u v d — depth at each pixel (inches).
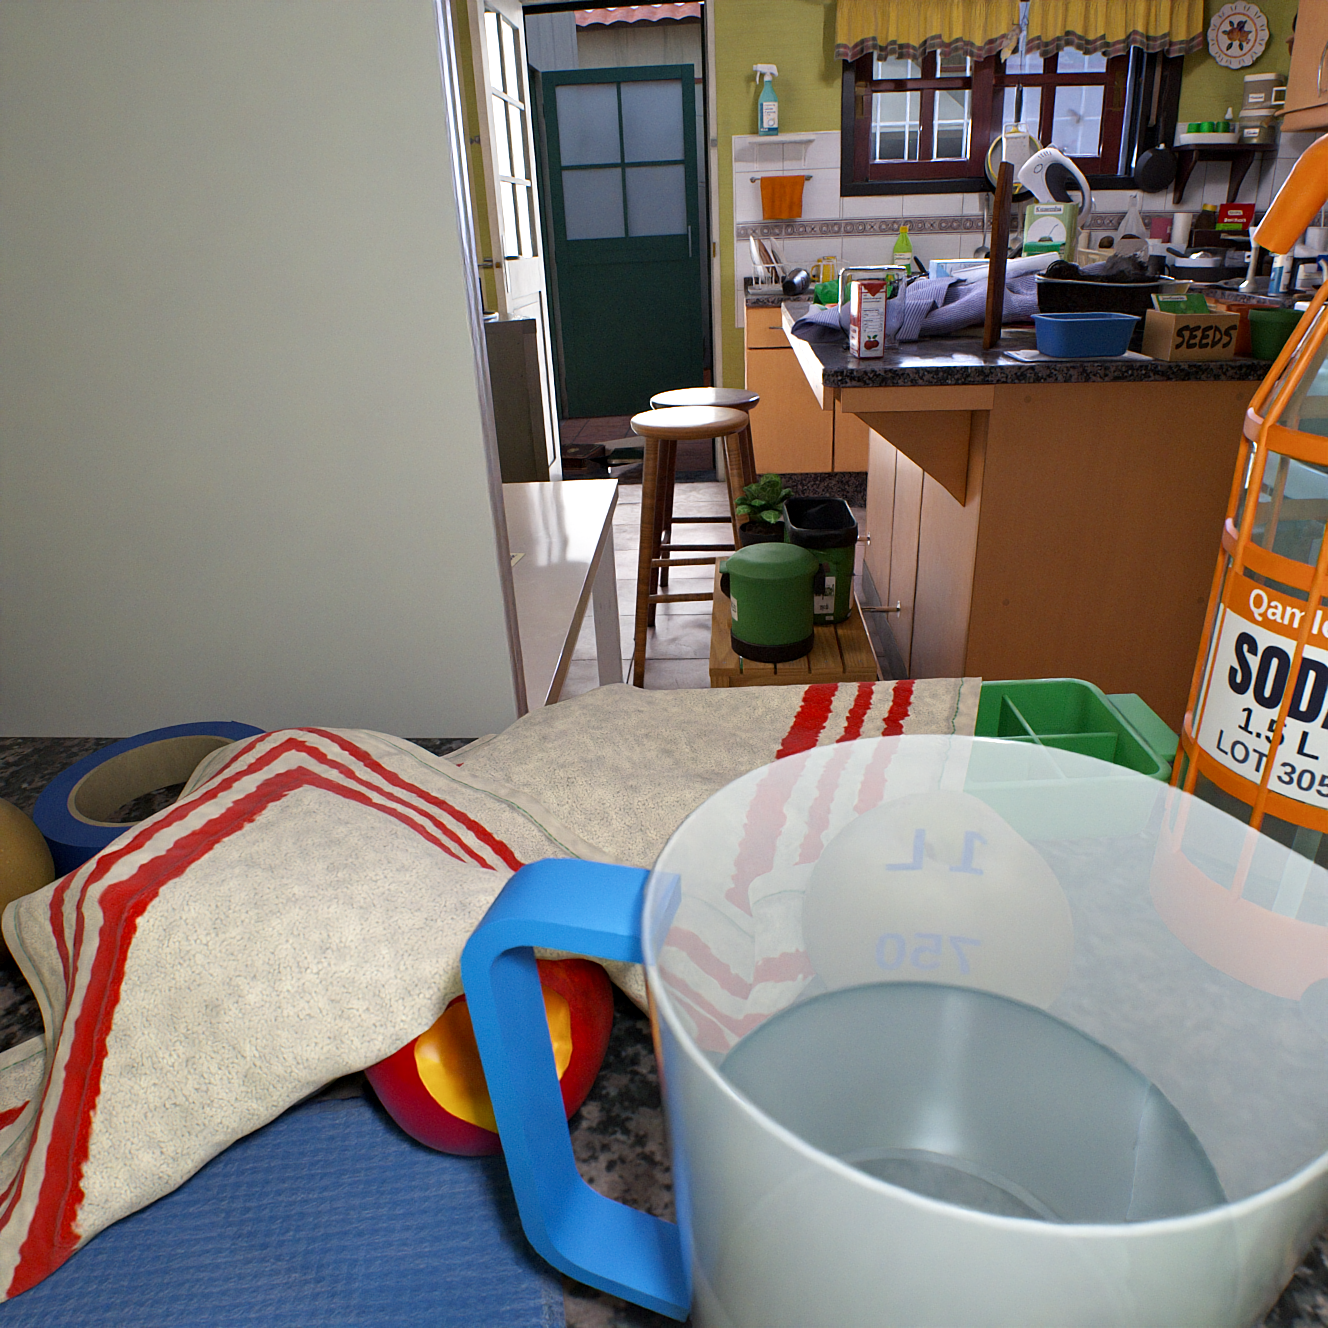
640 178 266.31
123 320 18.74
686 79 208.32
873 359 60.00
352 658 21.87
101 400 19.47
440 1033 9.49
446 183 17.45
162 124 17.13
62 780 17.24
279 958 9.37
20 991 13.55
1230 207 144.93
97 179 17.58
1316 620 10.37
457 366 18.92
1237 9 134.83
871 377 56.87
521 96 145.28
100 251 18.17
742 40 143.14
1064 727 18.63
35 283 18.47
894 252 151.66
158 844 10.88
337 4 16.20
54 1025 11.20
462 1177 10.46
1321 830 11.05
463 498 20.11
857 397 57.56
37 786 19.03
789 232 154.55
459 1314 9.02
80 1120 9.15
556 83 207.90
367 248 18.00
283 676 22.15
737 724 17.55
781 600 64.70
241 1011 9.20
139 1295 9.17
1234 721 11.65
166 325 18.76
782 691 18.24
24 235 18.07
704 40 151.70
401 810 12.81
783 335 141.50
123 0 16.23
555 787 15.27
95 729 23.04
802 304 103.88
